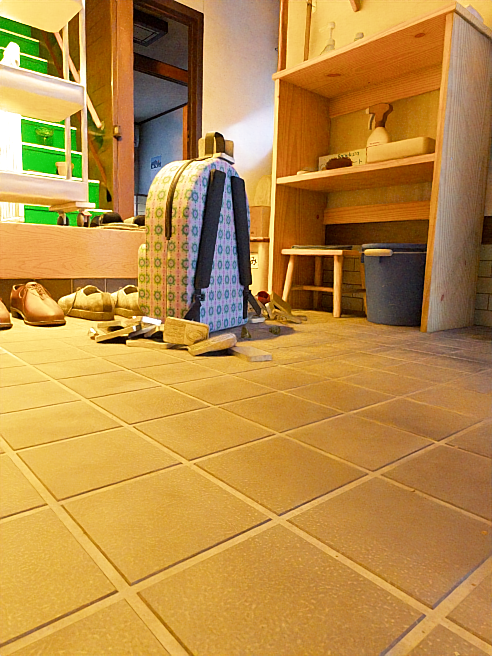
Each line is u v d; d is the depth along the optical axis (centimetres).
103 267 156.7
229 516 32.9
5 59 199.2
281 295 173.9
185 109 429.3
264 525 32.1
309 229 179.4
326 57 143.4
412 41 130.6
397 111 159.4
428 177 144.3
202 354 88.5
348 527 32.0
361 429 51.0
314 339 109.7
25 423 49.7
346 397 63.0
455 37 116.5
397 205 159.4
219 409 56.7
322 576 26.9
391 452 45.0
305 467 41.1
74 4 145.7
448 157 121.7
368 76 155.9
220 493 36.1
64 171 311.9
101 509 33.3
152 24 480.8
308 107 170.8
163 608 24.1
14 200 156.1
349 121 174.3
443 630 23.2
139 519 32.2
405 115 157.3
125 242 160.7
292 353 92.1
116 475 38.5
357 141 172.3
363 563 28.2
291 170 169.2
